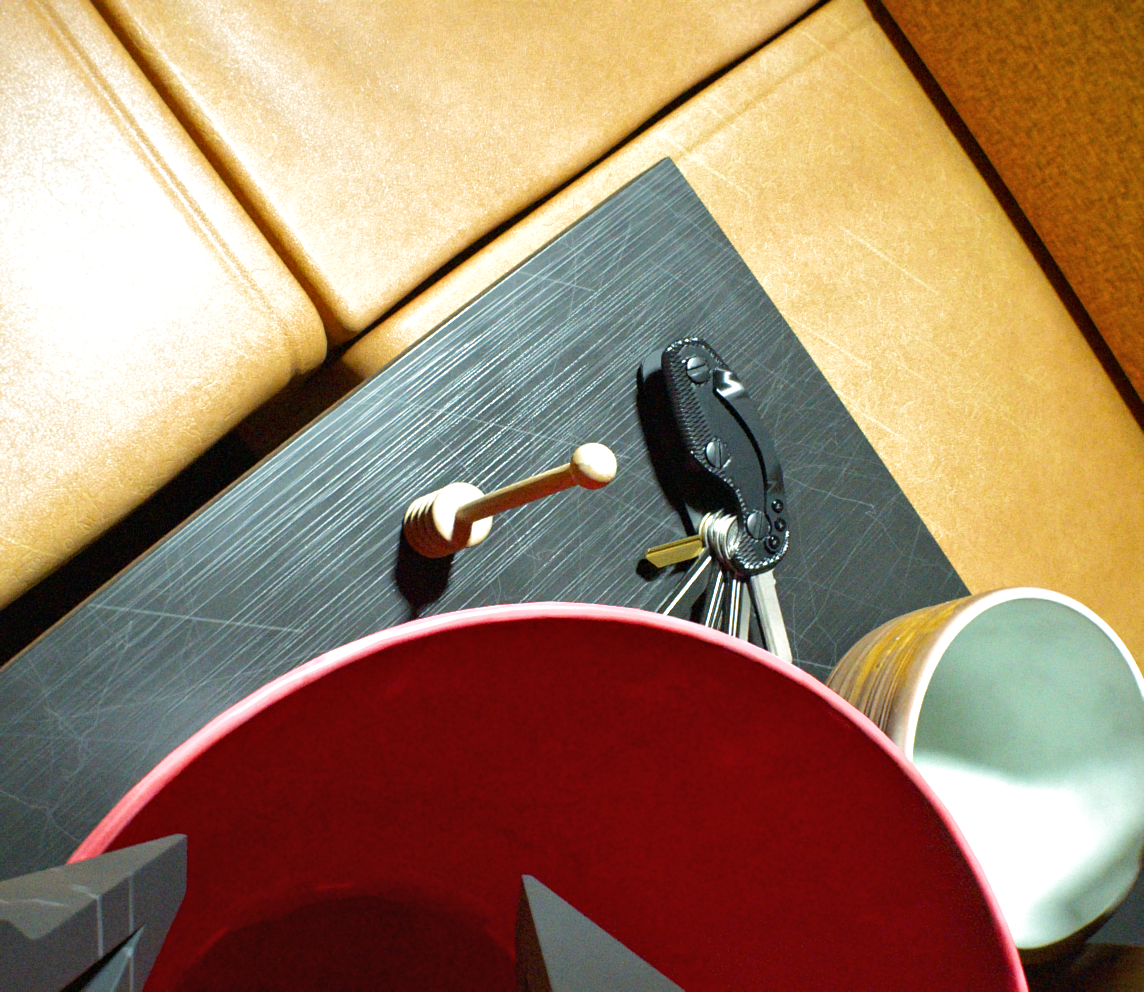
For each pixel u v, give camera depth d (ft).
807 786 1.329
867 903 1.370
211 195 2.622
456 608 1.630
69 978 0.613
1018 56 3.234
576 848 1.506
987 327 3.477
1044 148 3.347
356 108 2.794
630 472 1.762
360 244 2.753
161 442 2.531
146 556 1.482
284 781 1.315
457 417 1.668
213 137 2.648
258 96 2.705
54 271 2.474
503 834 1.509
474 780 1.438
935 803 1.264
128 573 1.469
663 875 1.490
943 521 3.313
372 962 1.502
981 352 3.453
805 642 1.840
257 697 1.004
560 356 1.743
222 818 1.300
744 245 3.187
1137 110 3.094
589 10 3.090
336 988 1.479
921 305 3.393
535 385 1.721
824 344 3.243
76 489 2.441
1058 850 1.768
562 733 1.364
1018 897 1.748
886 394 3.299
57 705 1.414
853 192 3.358
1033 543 3.436
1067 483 3.520
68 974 0.612
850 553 1.895
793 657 1.827
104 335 2.498
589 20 3.085
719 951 1.496
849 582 1.887
